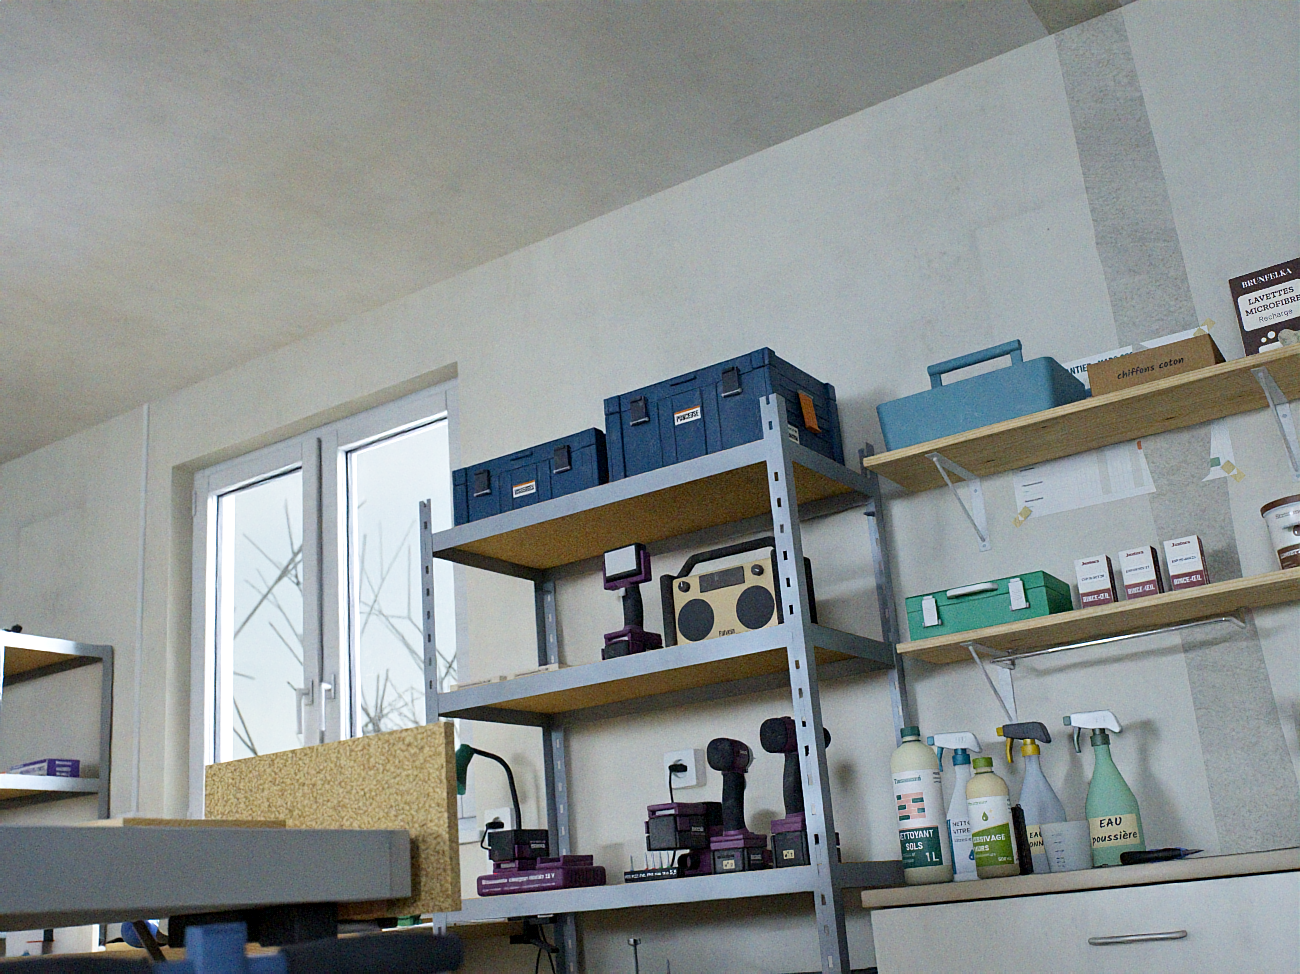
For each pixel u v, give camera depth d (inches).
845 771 110.17
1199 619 97.29
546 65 112.37
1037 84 113.42
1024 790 96.20
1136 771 97.54
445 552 119.65
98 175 122.23
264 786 63.69
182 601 165.23
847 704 111.32
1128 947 78.19
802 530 117.07
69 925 66.31
